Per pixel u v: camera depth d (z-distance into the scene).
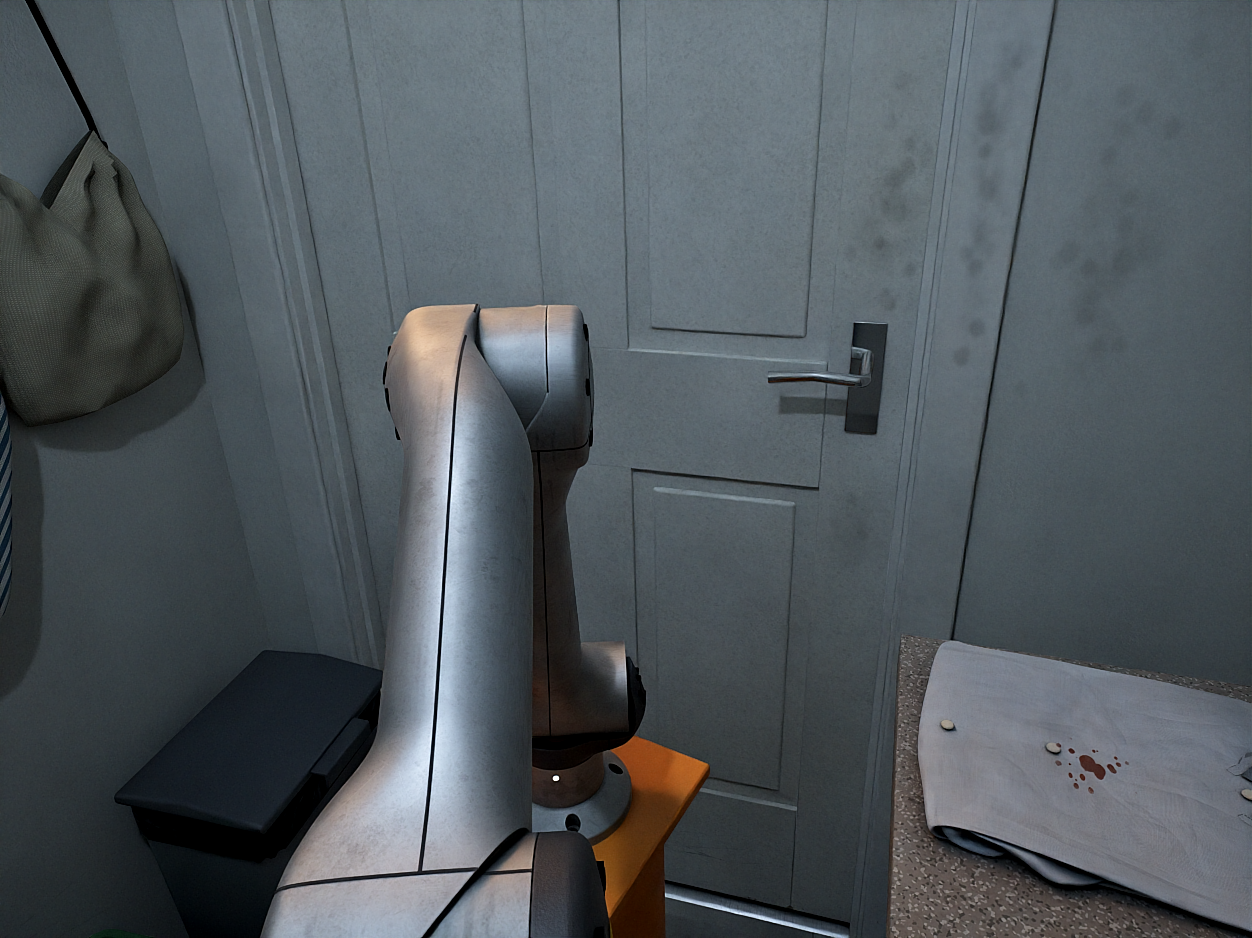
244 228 1.258
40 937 1.236
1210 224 0.951
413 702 0.230
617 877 0.649
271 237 1.257
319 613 1.542
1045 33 0.908
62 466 1.185
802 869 1.584
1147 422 1.052
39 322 1.061
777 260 1.149
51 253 1.072
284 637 1.612
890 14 1.000
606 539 1.403
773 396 1.226
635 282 1.220
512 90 1.151
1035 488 1.120
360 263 1.314
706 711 1.498
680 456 1.304
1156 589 1.134
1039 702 0.754
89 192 1.135
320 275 1.341
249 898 1.287
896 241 1.097
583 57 1.107
